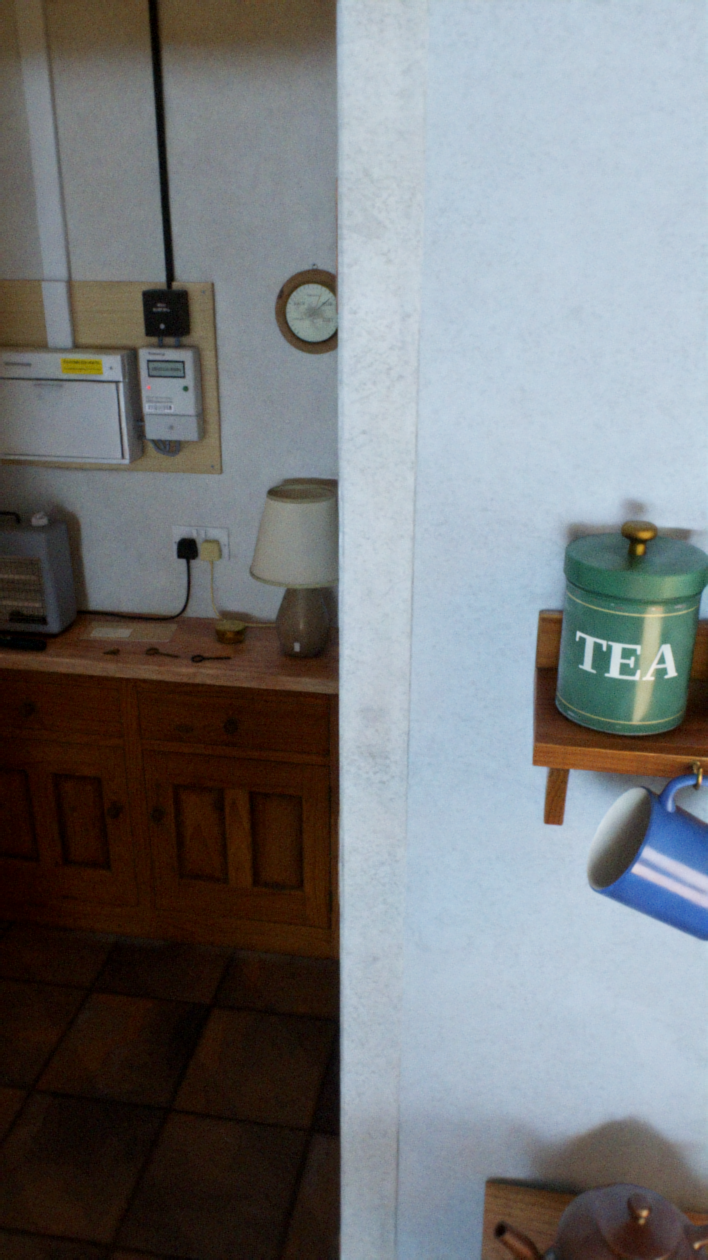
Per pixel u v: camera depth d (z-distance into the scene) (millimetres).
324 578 2219
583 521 818
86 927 2657
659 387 769
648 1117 1039
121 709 2384
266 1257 1828
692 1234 926
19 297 2343
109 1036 2319
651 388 771
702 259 732
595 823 920
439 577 857
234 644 2423
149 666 2307
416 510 838
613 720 742
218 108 2136
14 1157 2020
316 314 2226
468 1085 1064
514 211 741
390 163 737
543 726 759
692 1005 977
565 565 745
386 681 894
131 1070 2227
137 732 2401
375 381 797
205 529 2490
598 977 984
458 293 769
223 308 2289
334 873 2457
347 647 888
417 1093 1080
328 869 2456
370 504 836
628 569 705
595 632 727
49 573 2386
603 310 756
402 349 786
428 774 931
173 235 2247
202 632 2493
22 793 2534
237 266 2249
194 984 2477
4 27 2147
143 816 2490
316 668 2296
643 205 725
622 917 953
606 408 782
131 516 2521
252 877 2506
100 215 2258
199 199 2210
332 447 2367
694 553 739
